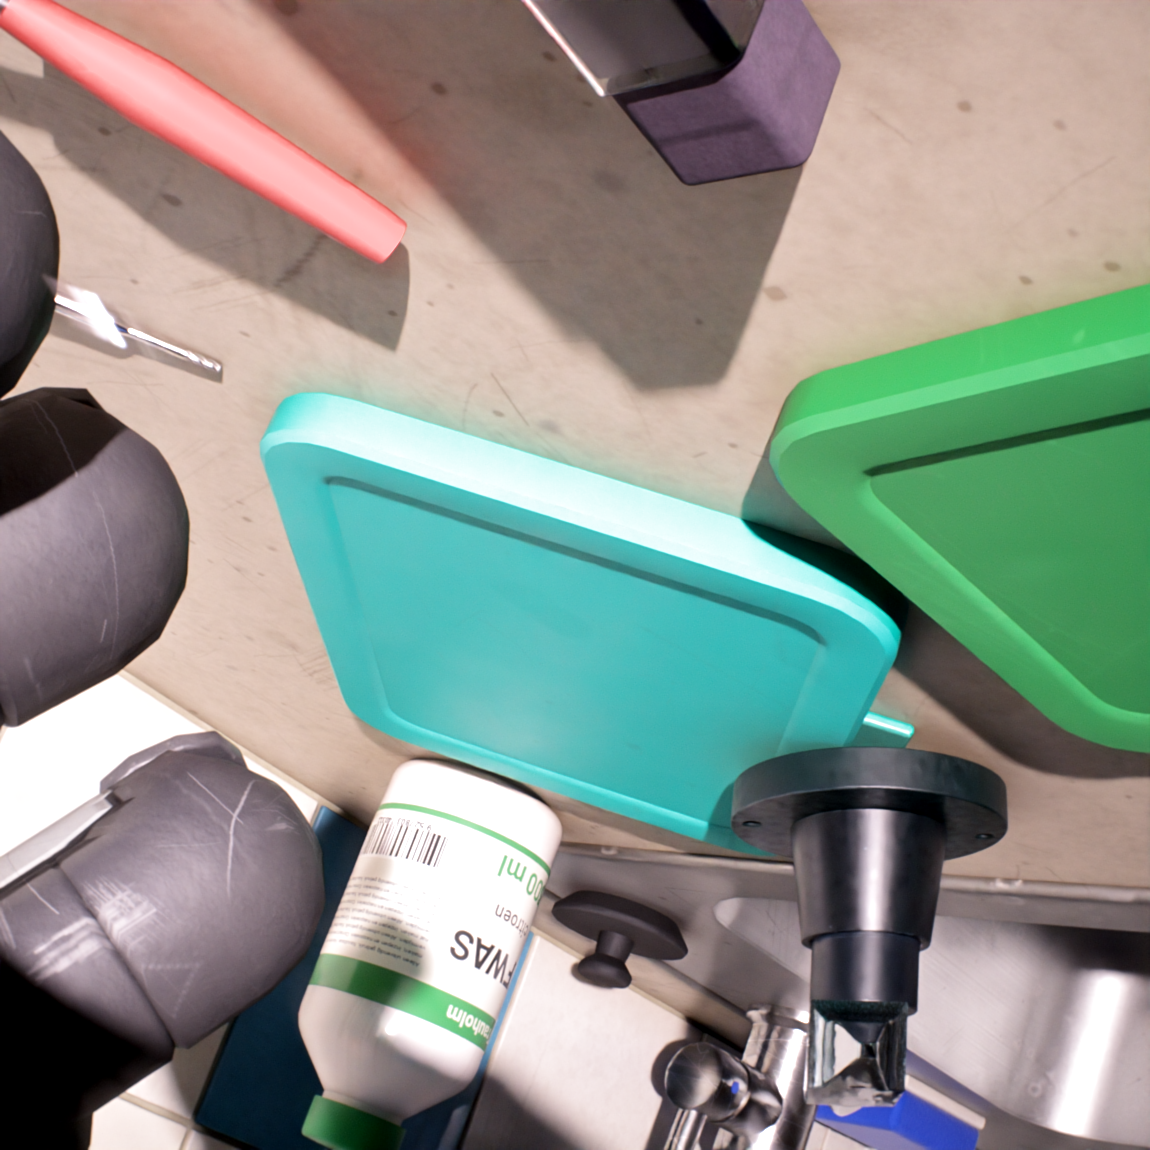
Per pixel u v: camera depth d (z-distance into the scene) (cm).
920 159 22.9
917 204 23.8
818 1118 84.7
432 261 29.7
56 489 11.9
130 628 12.5
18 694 12.0
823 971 41.0
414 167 27.3
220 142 26.3
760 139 20.3
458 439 35.3
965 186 23.0
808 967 70.2
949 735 41.0
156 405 39.6
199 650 56.8
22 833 58.9
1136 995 86.2
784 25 20.1
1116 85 20.2
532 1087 78.1
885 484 29.3
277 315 33.5
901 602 35.0
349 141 27.2
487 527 36.9
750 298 27.4
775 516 34.0
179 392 38.4
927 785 40.1
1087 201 22.4
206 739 14.7
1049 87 20.7
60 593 11.9
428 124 26.1
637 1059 83.9
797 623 35.8
